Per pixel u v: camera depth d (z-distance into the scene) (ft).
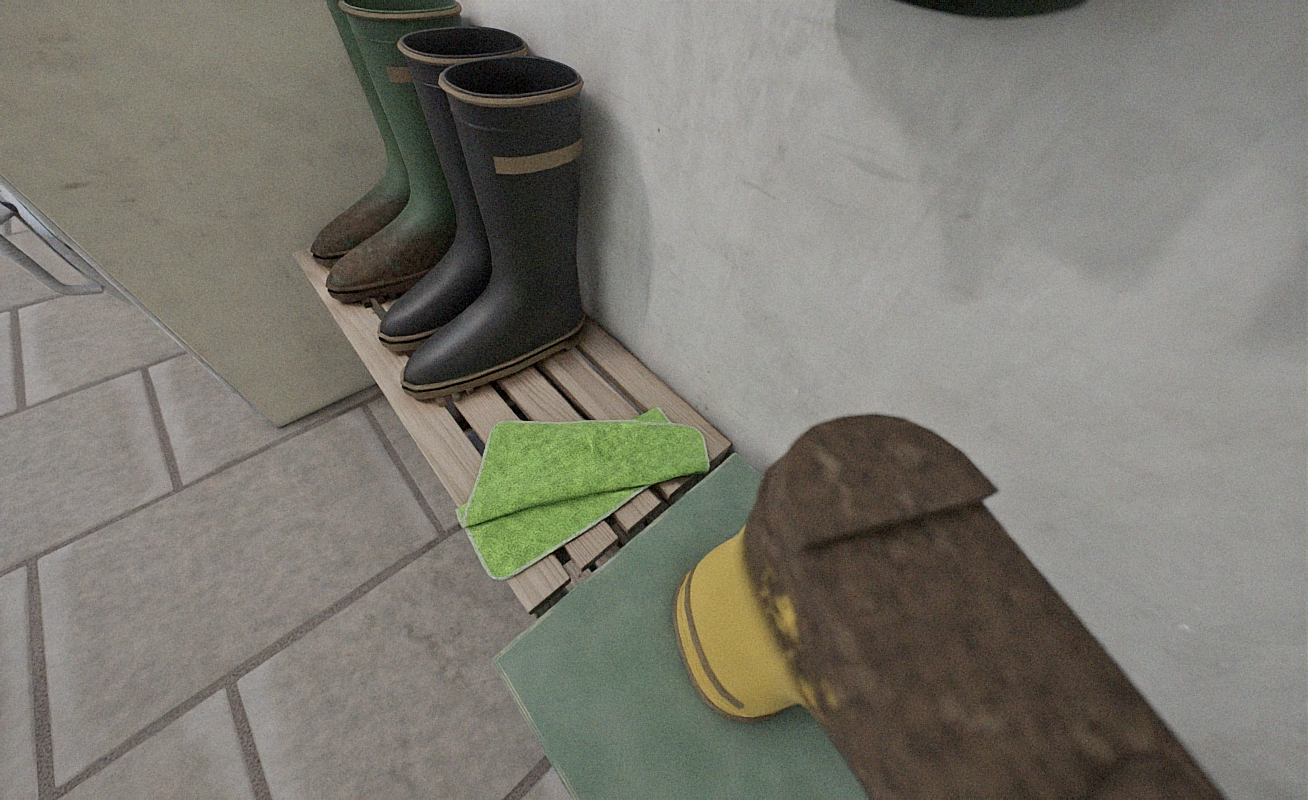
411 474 3.218
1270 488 0.770
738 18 1.056
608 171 1.713
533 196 1.524
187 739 2.206
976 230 0.907
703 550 1.535
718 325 1.673
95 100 1.842
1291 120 0.584
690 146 1.353
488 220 1.626
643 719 1.219
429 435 1.865
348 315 2.279
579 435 1.860
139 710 2.262
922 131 0.893
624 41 1.345
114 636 2.451
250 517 2.925
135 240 2.187
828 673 0.563
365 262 2.220
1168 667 1.050
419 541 2.916
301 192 2.518
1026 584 0.589
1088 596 1.111
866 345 1.235
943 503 0.614
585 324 2.384
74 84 1.783
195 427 3.312
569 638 1.330
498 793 2.175
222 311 2.628
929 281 1.025
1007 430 1.059
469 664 2.505
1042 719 0.492
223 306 2.615
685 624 1.261
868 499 0.607
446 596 2.719
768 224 1.280
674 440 1.903
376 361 2.099
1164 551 0.938
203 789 2.099
